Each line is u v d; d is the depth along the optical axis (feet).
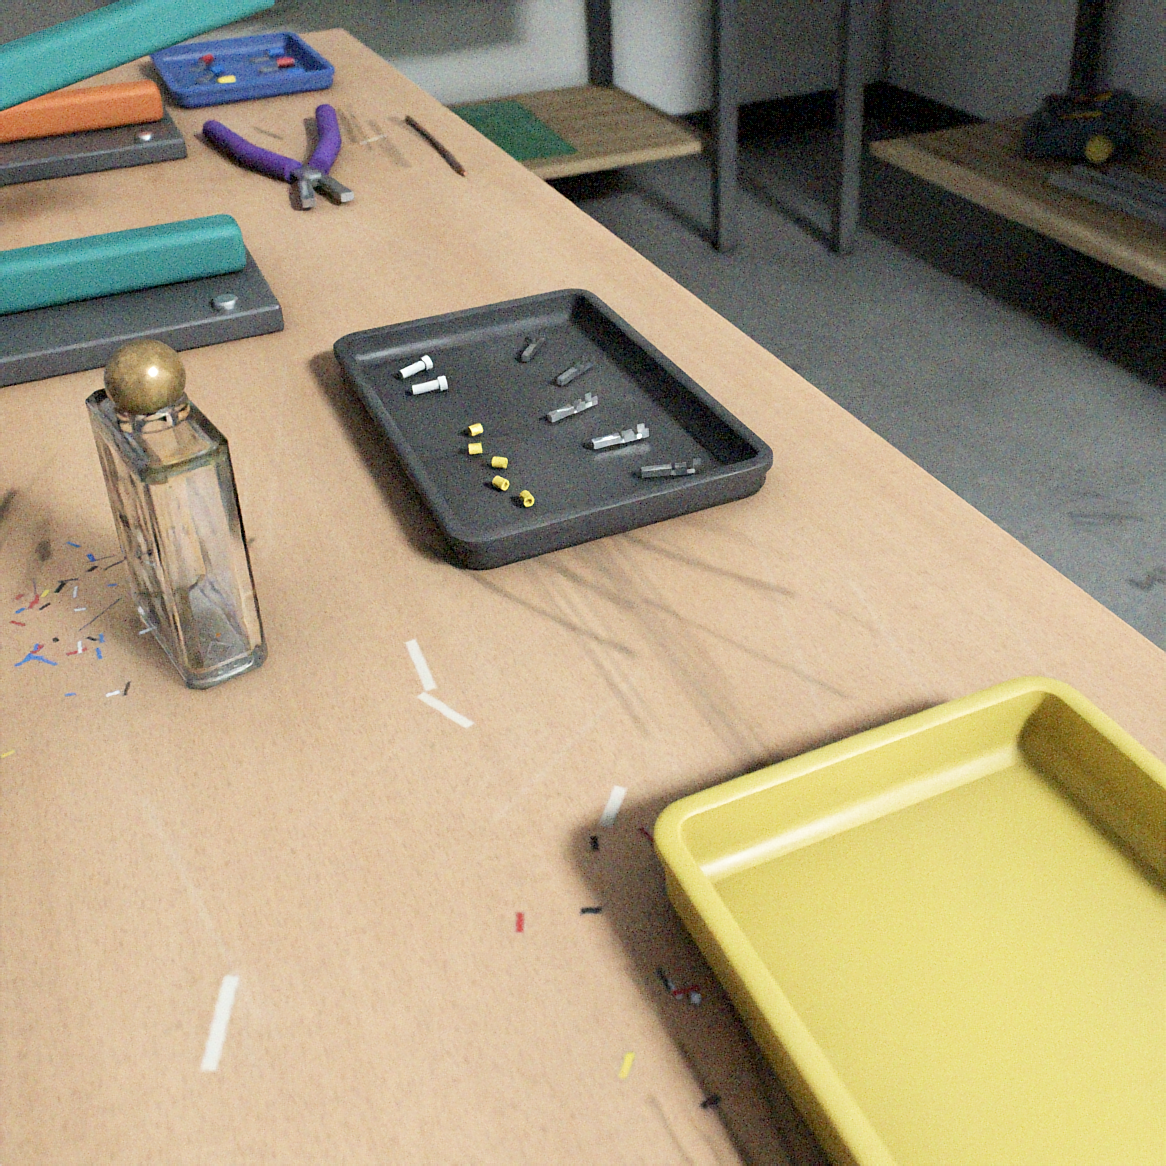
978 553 1.245
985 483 6.557
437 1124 0.763
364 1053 0.805
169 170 2.394
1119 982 0.818
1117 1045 0.781
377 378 1.596
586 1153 0.745
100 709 1.094
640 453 1.414
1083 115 8.667
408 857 0.941
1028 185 8.234
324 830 0.967
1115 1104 0.748
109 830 0.975
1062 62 9.963
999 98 10.699
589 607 1.193
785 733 1.039
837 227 9.198
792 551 1.259
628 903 0.898
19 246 2.073
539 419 1.489
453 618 1.186
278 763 1.030
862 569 1.229
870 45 11.904
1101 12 9.330
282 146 2.500
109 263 1.748
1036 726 0.995
